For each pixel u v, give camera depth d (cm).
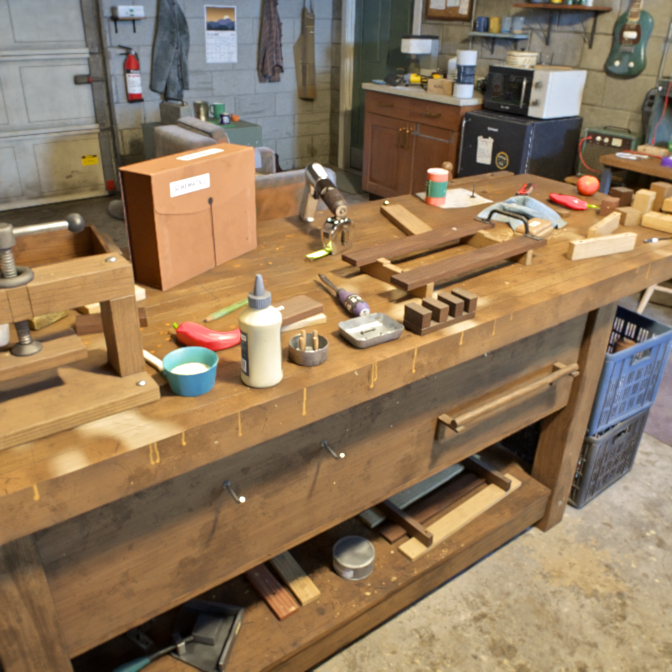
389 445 128.4
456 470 186.6
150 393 90.2
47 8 428.5
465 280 134.8
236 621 136.4
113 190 500.2
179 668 129.8
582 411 171.0
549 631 158.6
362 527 167.3
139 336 91.1
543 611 164.0
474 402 141.2
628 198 183.8
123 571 99.4
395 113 446.0
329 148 618.0
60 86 453.0
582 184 197.8
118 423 86.2
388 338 108.4
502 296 127.7
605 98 376.8
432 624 159.9
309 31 542.1
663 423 240.9
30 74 438.4
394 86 447.9
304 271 137.0
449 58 466.3
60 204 481.1
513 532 178.7
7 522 74.5
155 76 483.1
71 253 135.9
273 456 109.5
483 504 174.0
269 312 91.1
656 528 191.5
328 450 114.5
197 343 103.4
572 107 376.2
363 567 149.9
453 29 456.2
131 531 97.3
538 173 378.2
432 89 418.9
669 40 334.7
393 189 470.2
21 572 85.3
